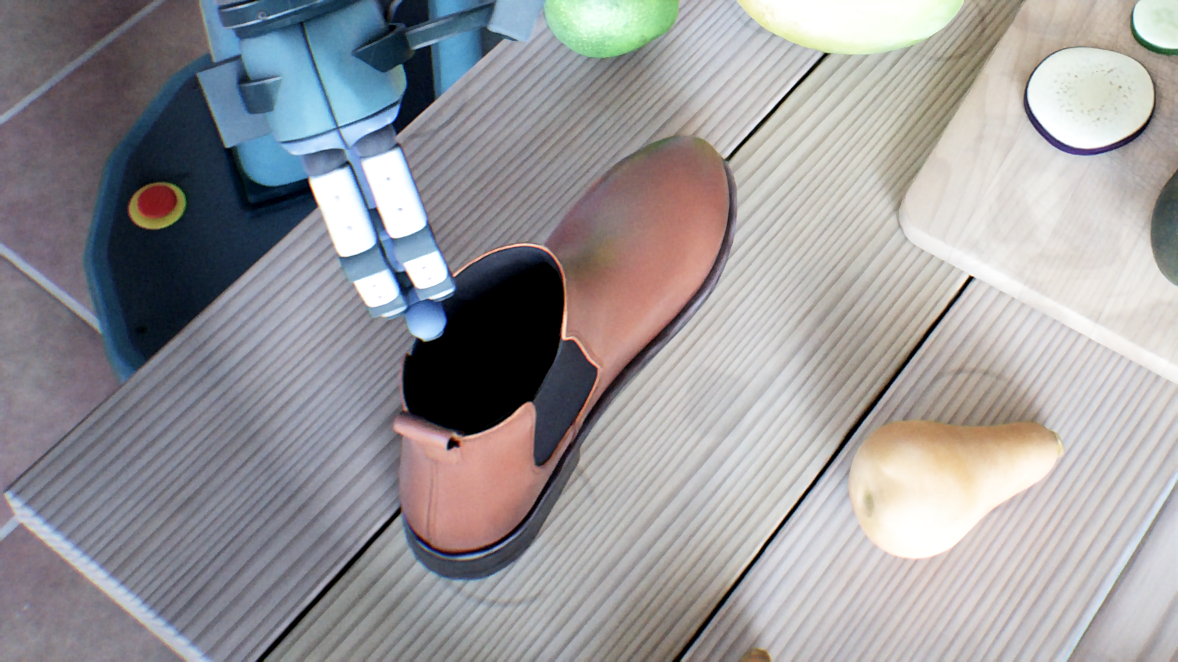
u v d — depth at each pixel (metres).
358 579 0.876
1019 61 1.112
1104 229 1.048
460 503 0.822
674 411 0.955
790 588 0.909
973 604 0.919
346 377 0.938
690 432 0.950
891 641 0.901
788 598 0.905
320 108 0.667
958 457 0.900
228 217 1.657
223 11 0.677
